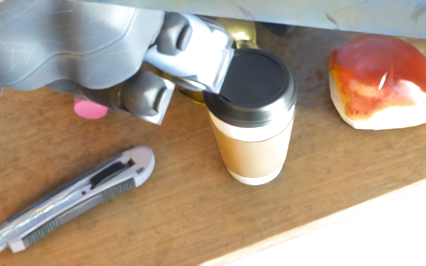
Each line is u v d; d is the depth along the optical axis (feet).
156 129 2.762
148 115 1.599
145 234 2.603
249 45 2.655
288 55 2.910
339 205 2.679
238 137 2.460
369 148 2.772
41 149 2.710
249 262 2.665
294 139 2.773
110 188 2.617
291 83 2.432
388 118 2.735
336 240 2.782
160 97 1.583
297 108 2.824
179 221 2.628
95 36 1.430
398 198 2.751
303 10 0.616
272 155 2.558
